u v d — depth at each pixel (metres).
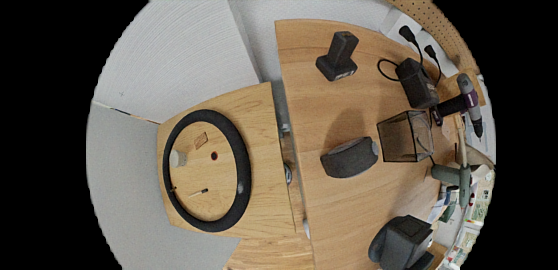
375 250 0.146
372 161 0.112
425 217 0.165
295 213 1.020
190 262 0.271
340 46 0.116
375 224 0.169
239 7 0.088
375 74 0.192
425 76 0.128
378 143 0.180
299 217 1.016
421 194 0.171
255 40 0.181
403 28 0.077
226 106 0.268
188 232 0.368
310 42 0.181
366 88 0.189
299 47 0.195
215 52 0.137
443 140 0.182
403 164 0.177
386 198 0.173
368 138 0.117
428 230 0.077
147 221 0.168
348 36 0.101
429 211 0.165
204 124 0.265
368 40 0.155
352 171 0.117
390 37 0.123
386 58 0.199
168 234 0.245
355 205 0.173
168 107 0.216
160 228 0.218
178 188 0.252
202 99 0.261
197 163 0.258
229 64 0.180
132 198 0.134
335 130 0.182
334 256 0.164
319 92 0.187
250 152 0.260
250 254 0.977
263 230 0.246
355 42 0.106
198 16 0.054
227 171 0.256
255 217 0.248
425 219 0.164
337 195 0.174
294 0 0.093
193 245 0.356
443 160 0.175
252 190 0.253
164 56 0.080
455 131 0.186
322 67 0.171
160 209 0.260
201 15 0.055
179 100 0.217
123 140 0.124
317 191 0.175
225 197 0.252
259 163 0.258
